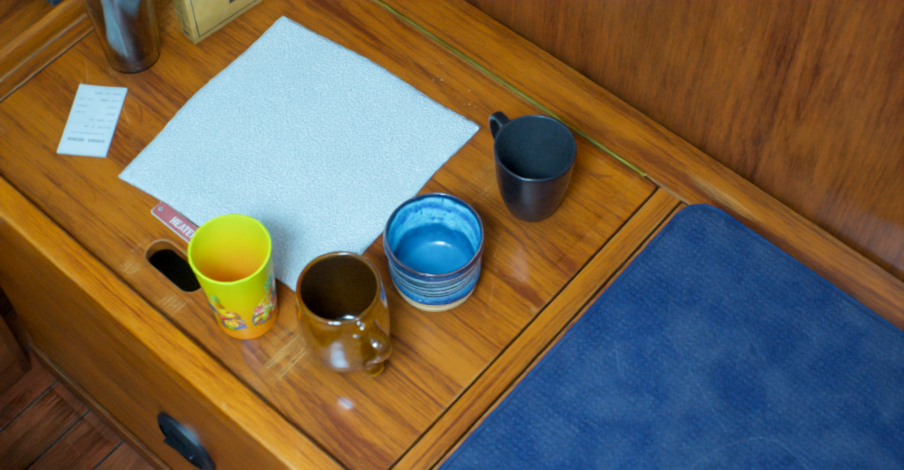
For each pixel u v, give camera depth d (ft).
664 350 4.242
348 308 4.459
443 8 5.263
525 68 5.092
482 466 4.043
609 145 4.890
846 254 4.625
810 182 4.580
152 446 5.879
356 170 4.822
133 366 4.905
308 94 5.017
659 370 4.202
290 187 4.789
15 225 4.643
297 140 4.898
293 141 4.897
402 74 5.081
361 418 4.305
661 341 4.261
